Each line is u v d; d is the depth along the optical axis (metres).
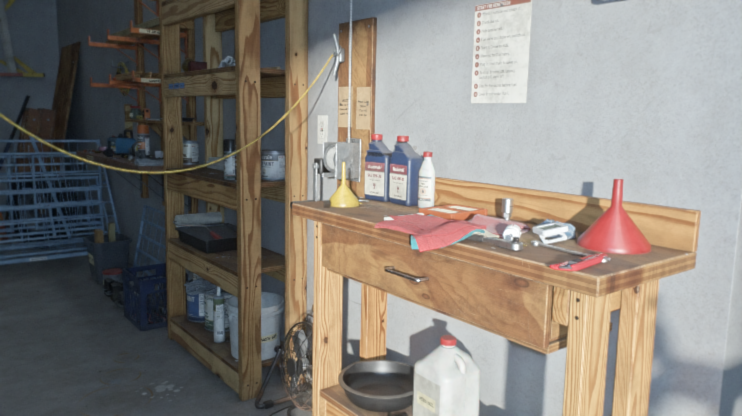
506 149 1.680
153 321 3.261
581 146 1.494
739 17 1.198
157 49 3.856
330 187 2.393
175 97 2.971
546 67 1.559
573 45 1.492
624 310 1.274
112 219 4.993
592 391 1.180
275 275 2.723
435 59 1.877
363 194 2.189
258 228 2.403
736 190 1.223
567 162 1.528
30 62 6.013
